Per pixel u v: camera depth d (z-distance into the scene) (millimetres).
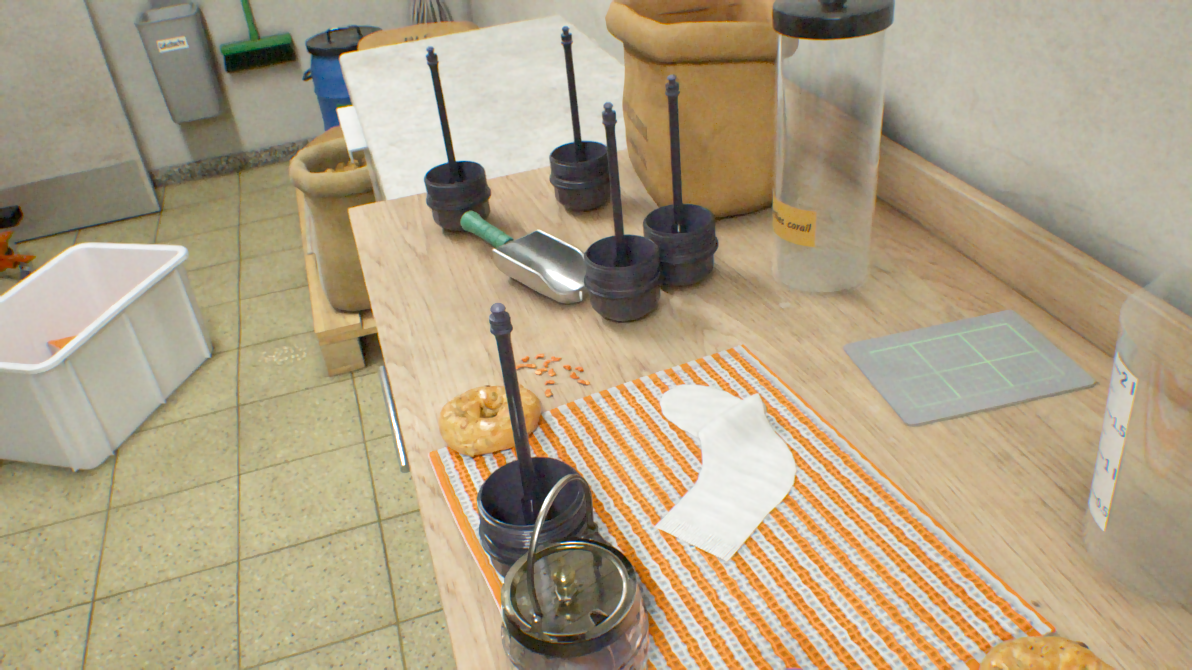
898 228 1107
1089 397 819
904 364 881
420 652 1766
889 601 656
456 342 998
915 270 1025
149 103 3720
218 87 3676
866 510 730
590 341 973
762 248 1101
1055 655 579
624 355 945
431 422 885
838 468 773
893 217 1131
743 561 699
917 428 808
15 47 3220
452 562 732
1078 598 643
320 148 2486
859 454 784
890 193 1149
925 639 626
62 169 3465
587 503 602
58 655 1843
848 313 968
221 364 2685
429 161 1516
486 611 688
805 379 882
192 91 3533
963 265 1023
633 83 1182
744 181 1131
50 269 2590
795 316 973
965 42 994
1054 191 922
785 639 638
